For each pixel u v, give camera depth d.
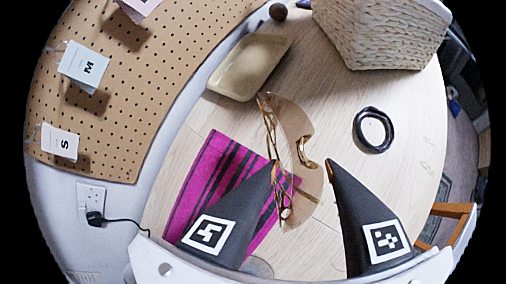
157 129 0.290
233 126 0.272
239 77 0.298
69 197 0.099
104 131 0.165
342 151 0.195
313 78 0.241
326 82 0.231
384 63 0.168
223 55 0.335
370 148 0.176
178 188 0.283
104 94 0.140
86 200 0.146
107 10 0.057
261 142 0.244
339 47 0.216
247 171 0.237
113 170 0.204
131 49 0.144
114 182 0.226
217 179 0.252
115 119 0.179
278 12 0.277
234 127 0.271
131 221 0.298
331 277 0.140
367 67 0.189
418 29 0.064
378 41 0.130
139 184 0.297
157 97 0.239
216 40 0.273
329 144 0.205
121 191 0.250
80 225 0.119
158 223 0.284
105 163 0.183
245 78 0.291
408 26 0.074
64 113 0.072
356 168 0.180
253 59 0.300
